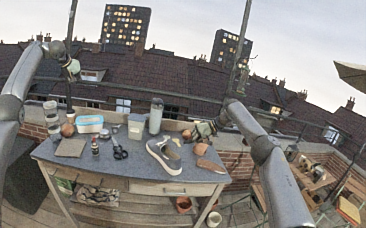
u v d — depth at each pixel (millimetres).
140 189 667
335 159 1729
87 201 844
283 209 192
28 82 252
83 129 768
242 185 1595
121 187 649
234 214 1357
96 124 799
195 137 669
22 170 670
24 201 643
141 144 838
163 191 692
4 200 640
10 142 162
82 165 557
